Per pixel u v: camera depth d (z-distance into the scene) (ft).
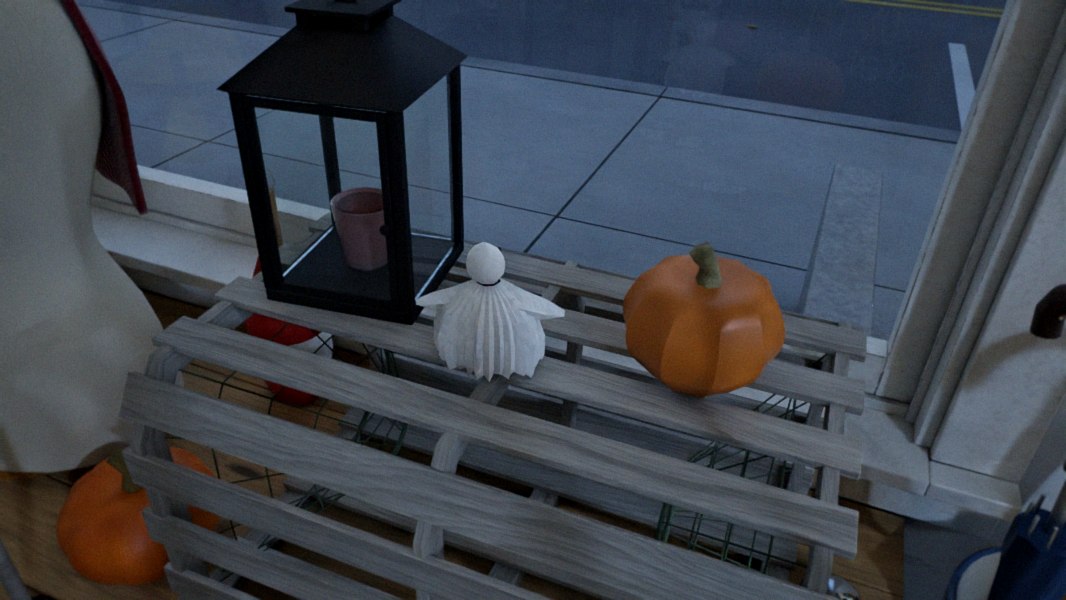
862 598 2.859
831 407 2.109
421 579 2.005
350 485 1.990
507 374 2.148
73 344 2.967
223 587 2.476
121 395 3.127
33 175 2.652
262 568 2.289
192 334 2.287
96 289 3.063
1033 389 2.709
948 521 3.116
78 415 3.029
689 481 1.856
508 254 2.739
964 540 3.202
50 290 2.902
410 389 2.108
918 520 3.241
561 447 1.939
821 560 1.688
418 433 3.377
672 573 1.747
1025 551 2.220
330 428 3.528
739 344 1.931
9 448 3.031
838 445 1.975
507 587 1.905
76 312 2.980
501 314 2.062
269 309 2.408
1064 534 2.209
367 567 2.072
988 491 2.872
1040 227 2.439
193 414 2.139
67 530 2.689
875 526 3.146
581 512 3.160
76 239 2.966
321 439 2.020
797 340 2.357
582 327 2.378
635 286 2.115
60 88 2.579
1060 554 2.156
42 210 2.756
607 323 2.400
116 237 4.260
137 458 2.233
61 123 2.649
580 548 1.810
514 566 2.827
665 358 1.962
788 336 2.371
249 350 2.231
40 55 2.454
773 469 3.032
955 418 2.878
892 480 2.957
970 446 2.912
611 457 1.915
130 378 2.207
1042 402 2.720
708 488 1.839
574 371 2.196
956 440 2.922
